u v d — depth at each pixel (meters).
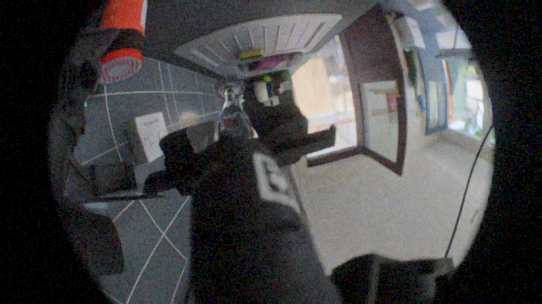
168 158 0.104
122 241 0.119
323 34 0.424
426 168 1.394
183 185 0.101
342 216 1.370
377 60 1.108
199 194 0.058
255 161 0.072
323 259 0.963
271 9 0.244
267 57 0.710
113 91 0.157
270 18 0.282
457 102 1.611
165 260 0.195
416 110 1.656
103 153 0.134
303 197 1.882
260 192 0.056
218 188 0.056
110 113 0.154
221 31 0.292
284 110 0.112
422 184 1.197
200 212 0.050
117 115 0.173
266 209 0.050
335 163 1.998
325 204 1.636
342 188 1.817
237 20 0.266
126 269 0.092
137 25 0.072
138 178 0.213
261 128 0.138
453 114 1.799
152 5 0.100
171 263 0.206
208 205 0.051
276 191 0.061
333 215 1.429
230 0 0.179
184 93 0.459
